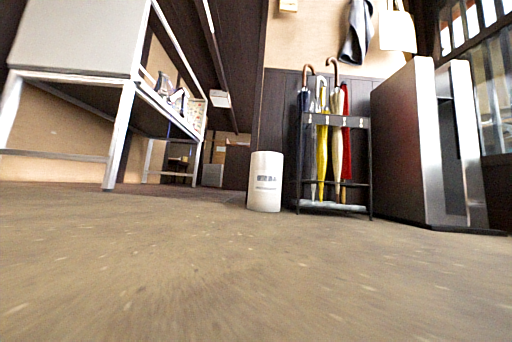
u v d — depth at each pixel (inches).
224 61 104.39
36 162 44.98
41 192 25.21
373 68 37.57
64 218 12.62
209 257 8.11
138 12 39.43
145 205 21.42
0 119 35.59
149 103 45.88
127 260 7.16
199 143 87.64
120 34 38.46
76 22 38.74
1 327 3.74
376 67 37.63
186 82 130.25
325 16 39.30
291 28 38.56
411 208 23.94
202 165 192.71
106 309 4.48
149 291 5.33
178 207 22.02
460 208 22.87
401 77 27.51
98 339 3.65
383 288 6.65
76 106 53.72
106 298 4.88
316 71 37.07
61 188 33.01
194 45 94.10
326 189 33.06
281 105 35.46
